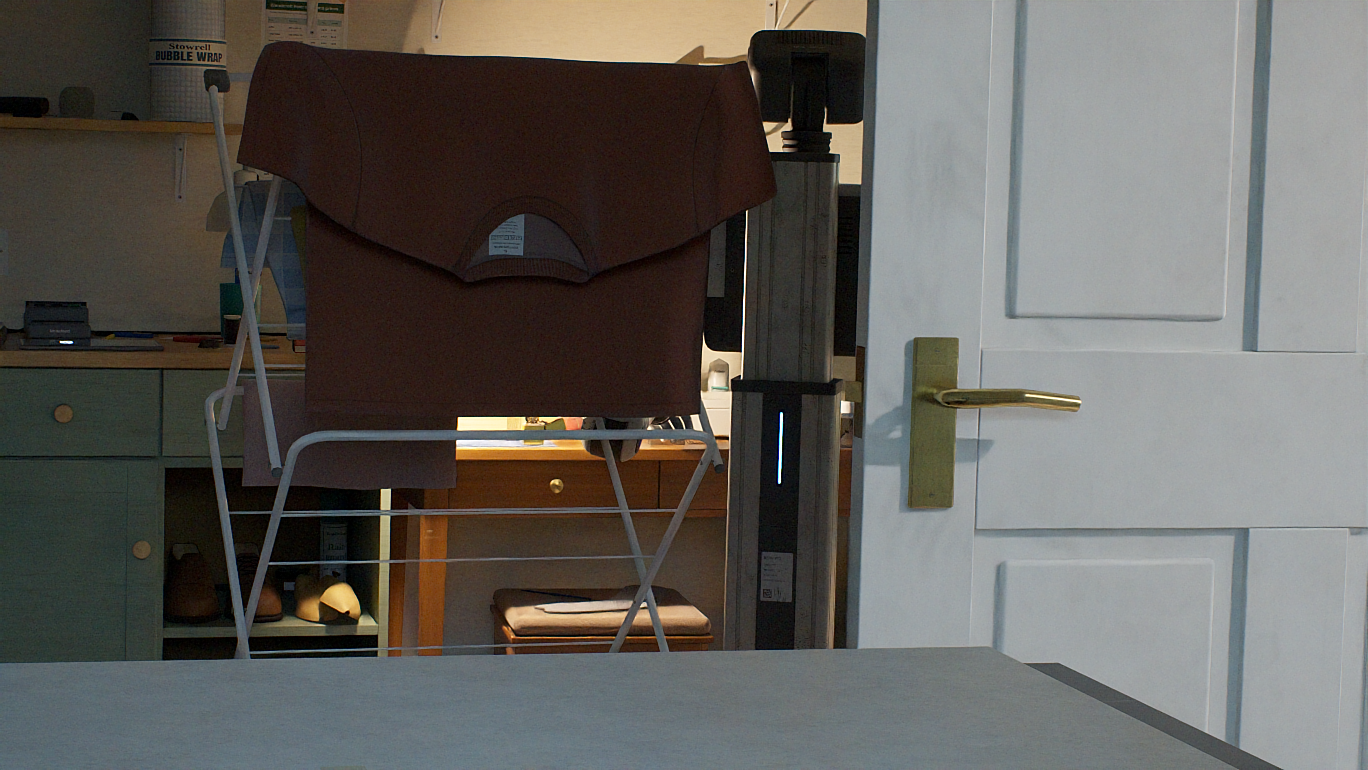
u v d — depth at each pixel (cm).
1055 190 242.5
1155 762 154.5
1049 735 161.2
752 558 420.8
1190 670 249.6
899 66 237.8
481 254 314.0
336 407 316.0
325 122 305.4
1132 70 243.3
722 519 556.4
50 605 475.4
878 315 239.2
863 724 162.9
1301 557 251.0
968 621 243.6
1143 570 247.6
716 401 511.4
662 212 317.4
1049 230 242.7
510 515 490.1
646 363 326.1
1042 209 242.4
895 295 239.4
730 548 421.2
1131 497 246.4
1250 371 248.2
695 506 498.0
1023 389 237.0
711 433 336.1
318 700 165.6
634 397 326.1
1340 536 251.7
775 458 419.1
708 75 322.2
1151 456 246.5
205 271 527.2
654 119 317.8
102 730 155.3
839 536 556.0
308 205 312.7
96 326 523.1
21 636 474.6
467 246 311.9
